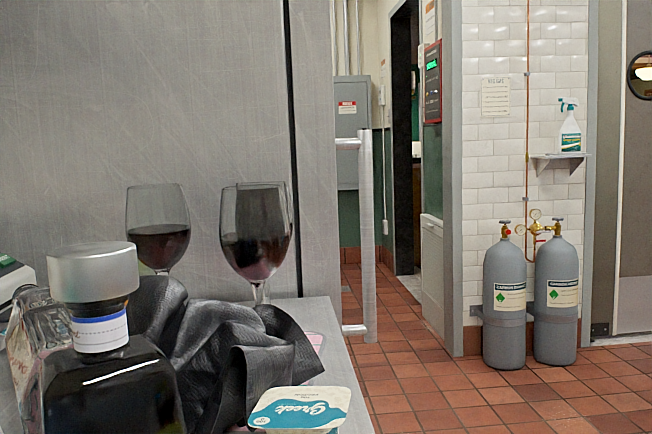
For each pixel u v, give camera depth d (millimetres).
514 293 2617
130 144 787
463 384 2557
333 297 848
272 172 809
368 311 892
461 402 2386
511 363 2668
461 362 2804
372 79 4893
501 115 2713
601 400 2341
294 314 740
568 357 2691
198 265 820
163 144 791
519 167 2764
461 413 2291
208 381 431
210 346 430
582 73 2721
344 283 4426
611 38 2785
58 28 756
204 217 811
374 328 898
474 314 2849
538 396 2409
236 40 779
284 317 517
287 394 394
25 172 781
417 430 2173
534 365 2732
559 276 2630
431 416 2277
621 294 2993
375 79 4895
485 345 2737
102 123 780
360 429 441
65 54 762
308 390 398
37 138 775
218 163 801
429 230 3276
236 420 420
